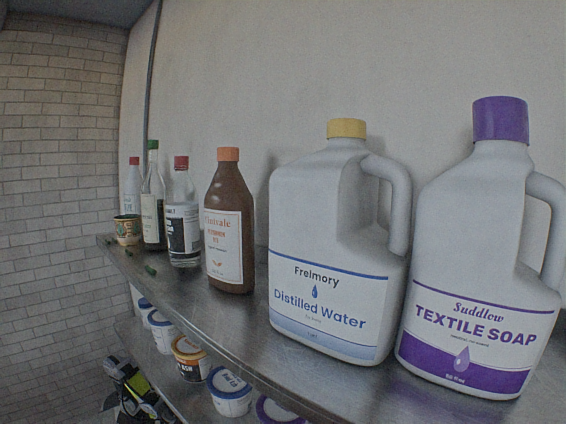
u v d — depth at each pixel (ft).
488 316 0.563
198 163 2.381
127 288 4.562
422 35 1.056
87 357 3.774
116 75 3.863
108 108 3.888
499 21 0.791
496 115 0.554
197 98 2.317
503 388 0.515
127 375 2.253
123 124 3.927
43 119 2.965
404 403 0.622
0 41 1.958
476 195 0.588
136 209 2.374
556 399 0.430
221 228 1.352
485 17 0.830
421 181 1.191
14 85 2.407
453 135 1.060
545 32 0.657
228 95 2.020
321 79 1.471
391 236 0.857
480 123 0.608
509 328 0.518
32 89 2.685
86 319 3.834
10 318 2.616
